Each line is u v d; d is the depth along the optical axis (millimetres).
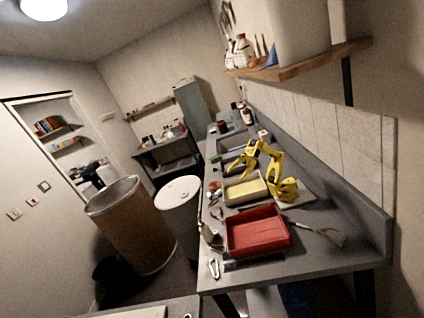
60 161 3826
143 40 2802
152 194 3283
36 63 1977
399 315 587
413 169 355
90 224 1937
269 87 1109
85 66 2742
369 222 528
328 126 597
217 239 797
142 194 1757
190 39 2760
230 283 617
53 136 3589
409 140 342
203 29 2697
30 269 1351
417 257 425
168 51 2846
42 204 1571
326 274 555
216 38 2735
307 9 349
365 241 570
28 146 1622
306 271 561
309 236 652
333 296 990
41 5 1191
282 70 393
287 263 602
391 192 425
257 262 643
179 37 2758
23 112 3414
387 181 426
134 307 777
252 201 918
